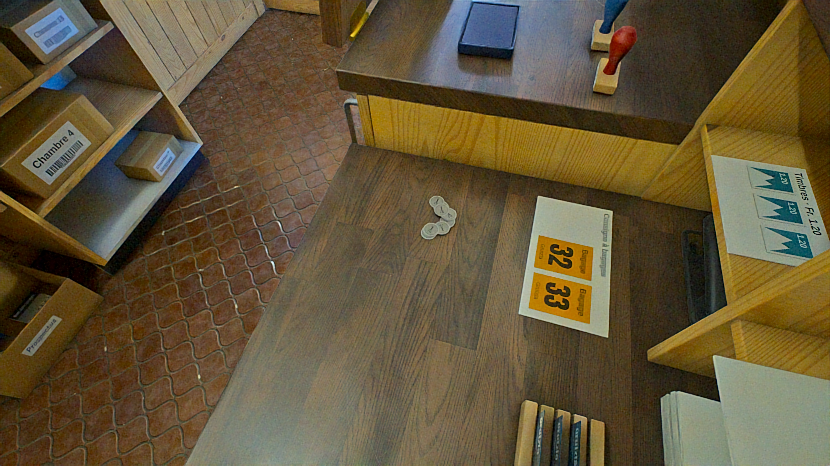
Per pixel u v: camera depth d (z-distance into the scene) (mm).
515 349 469
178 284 1375
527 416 404
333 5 513
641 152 524
